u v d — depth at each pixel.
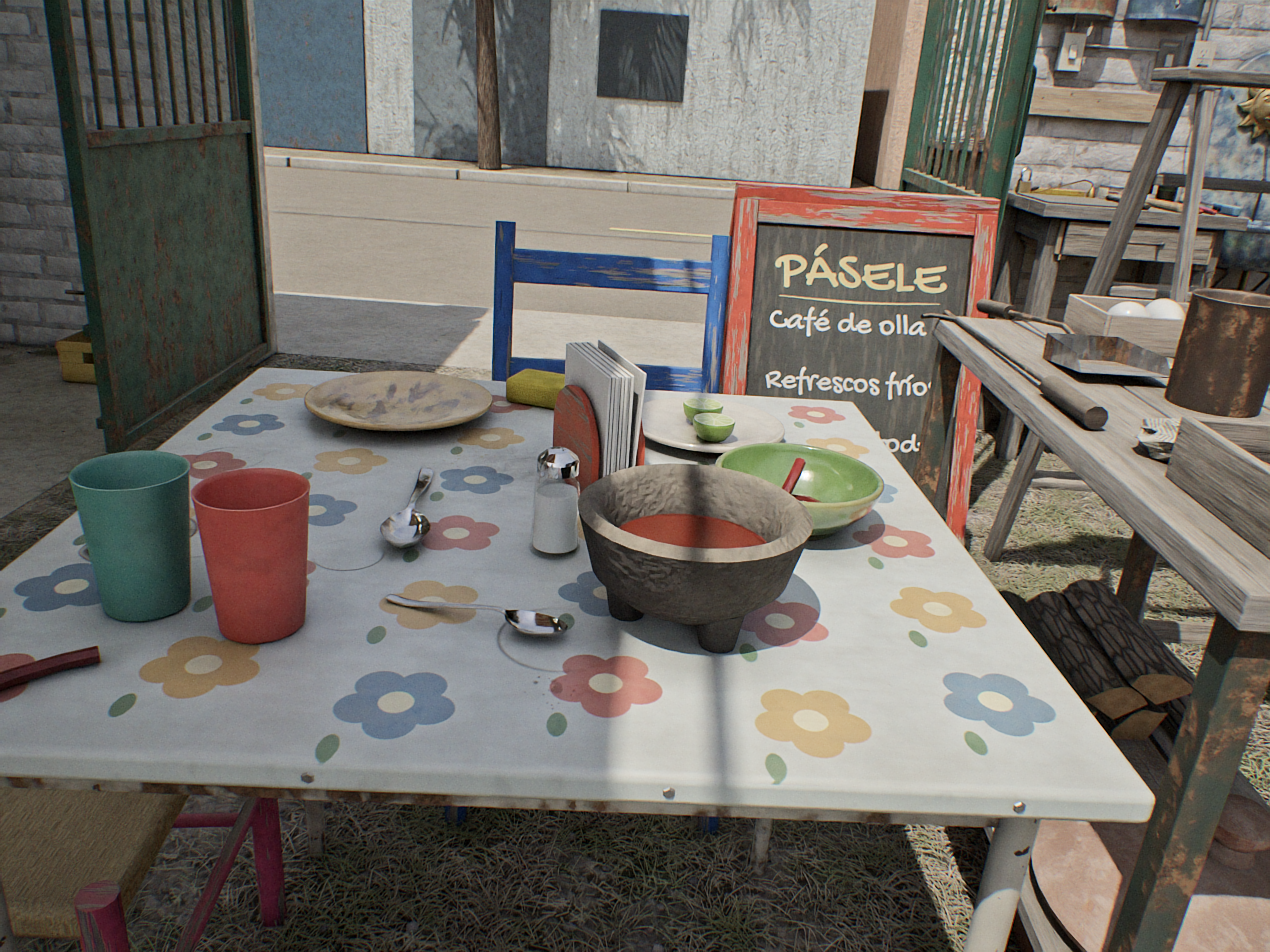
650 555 0.608
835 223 1.981
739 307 1.992
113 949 0.808
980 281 2.010
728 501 0.735
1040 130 3.341
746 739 0.577
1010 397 1.198
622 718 0.588
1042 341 1.437
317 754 0.539
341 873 1.407
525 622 0.678
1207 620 2.304
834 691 0.631
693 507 0.742
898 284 2.009
